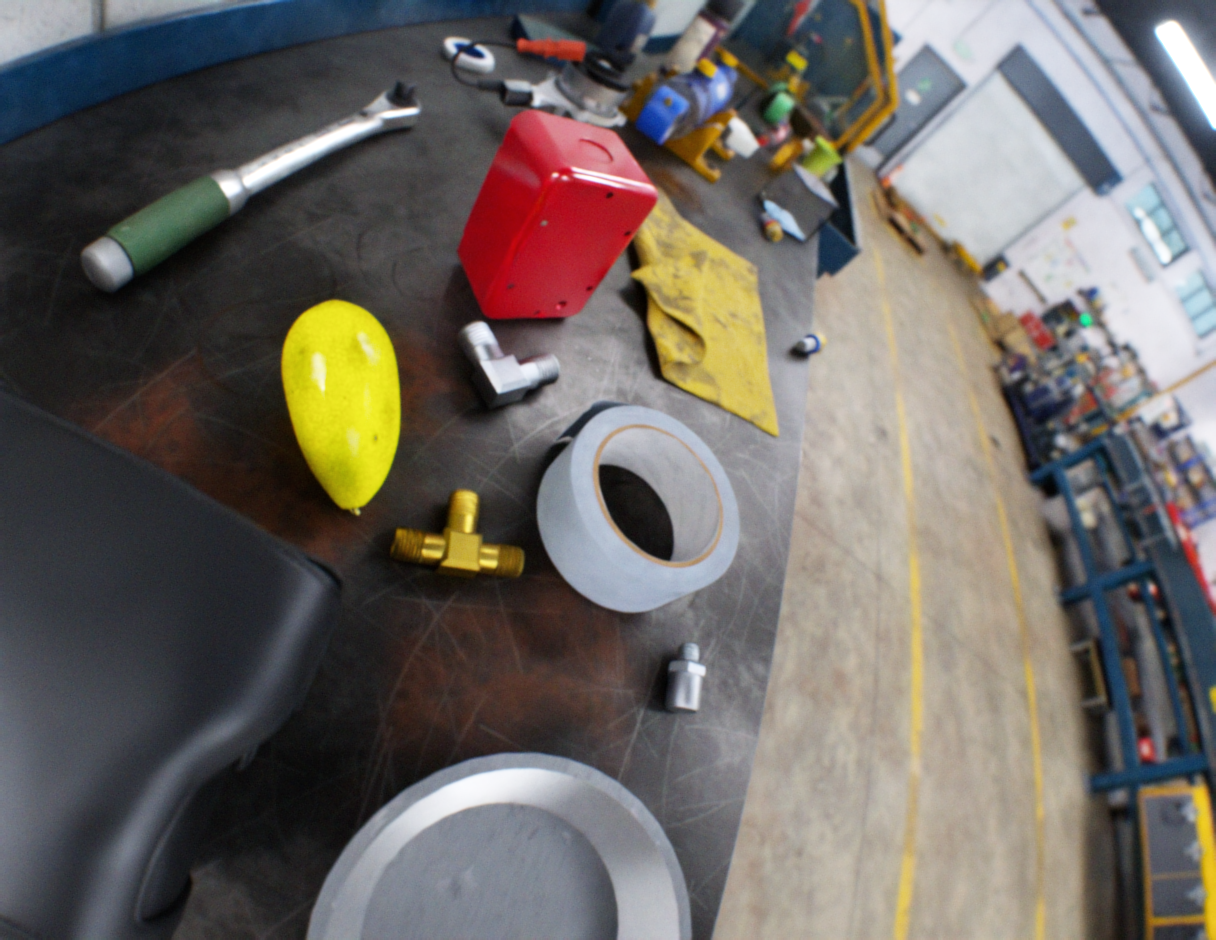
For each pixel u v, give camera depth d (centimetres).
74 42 19.4
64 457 9.9
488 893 16.9
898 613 197.0
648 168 58.8
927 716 176.6
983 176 714.5
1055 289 786.3
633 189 27.6
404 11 46.6
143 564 10.2
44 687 8.0
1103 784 219.9
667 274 45.9
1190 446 702.4
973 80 626.5
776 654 152.2
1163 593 276.0
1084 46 518.6
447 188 37.9
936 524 253.8
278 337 24.9
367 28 43.9
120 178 23.1
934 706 181.8
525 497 28.4
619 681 25.9
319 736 17.9
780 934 106.3
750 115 131.9
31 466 9.3
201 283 23.6
